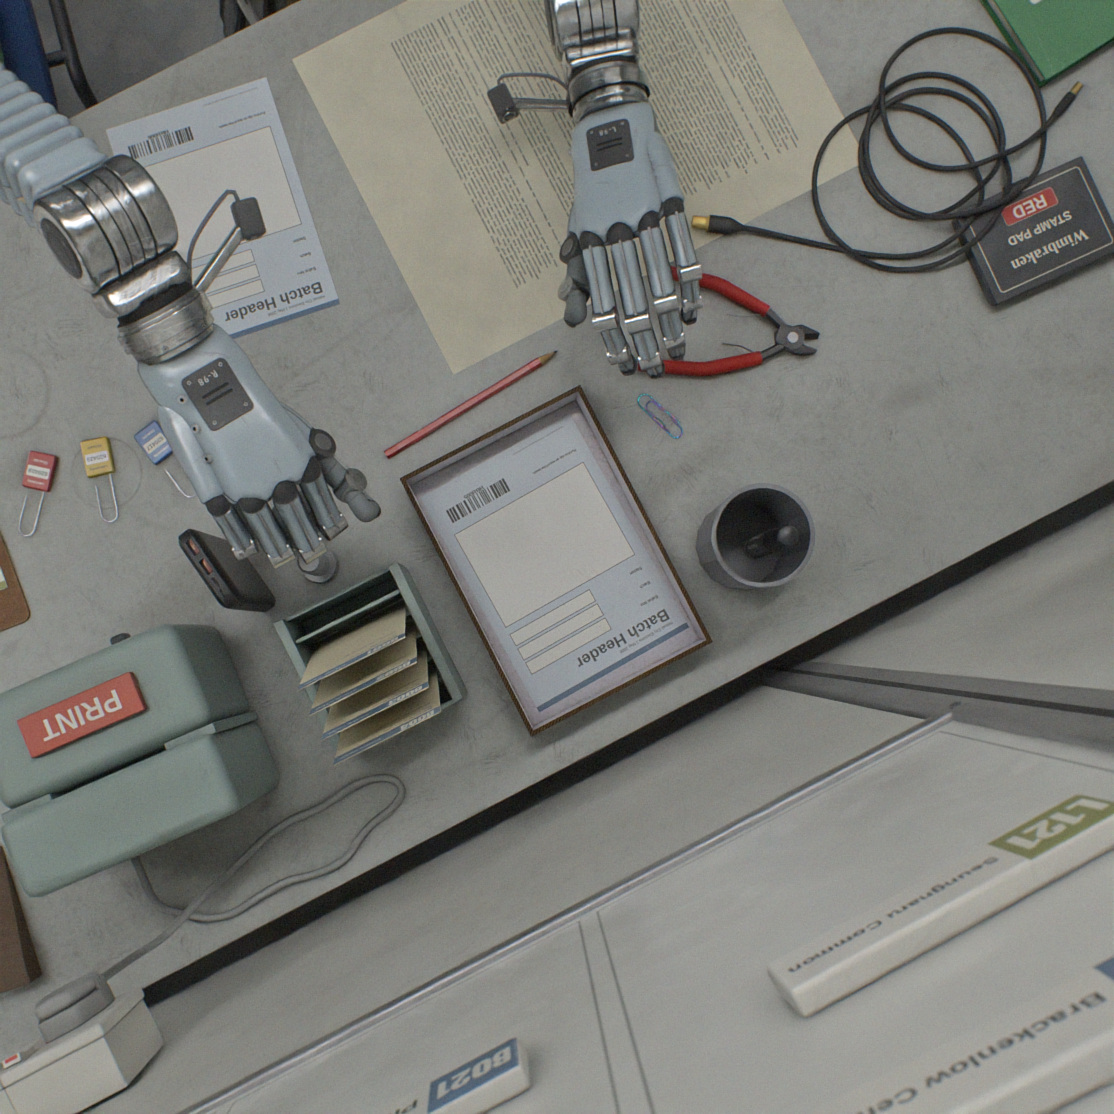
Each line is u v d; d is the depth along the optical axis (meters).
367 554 1.043
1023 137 1.054
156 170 1.054
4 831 0.868
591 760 1.198
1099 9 1.039
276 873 1.033
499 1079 0.382
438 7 1.059
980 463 1.044
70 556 1.043
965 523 1.042
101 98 1.829
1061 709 0.531
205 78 1.057
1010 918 0.327
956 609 0.965
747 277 1.050
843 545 1.042
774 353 1.039
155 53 1.831
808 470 1.044
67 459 1.046
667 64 1.057
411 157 1.054
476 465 1.041
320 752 1.037
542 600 1.036
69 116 1.828
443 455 1.005
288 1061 0.562
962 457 1.044
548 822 0.964
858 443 1.045
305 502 0.905
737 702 1.078
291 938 1.058
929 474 1.044
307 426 0.841
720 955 0.415
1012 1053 0.243
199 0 1.834
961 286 1.050
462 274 1.051
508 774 1.036
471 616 1.001
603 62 0.928
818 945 0.351
